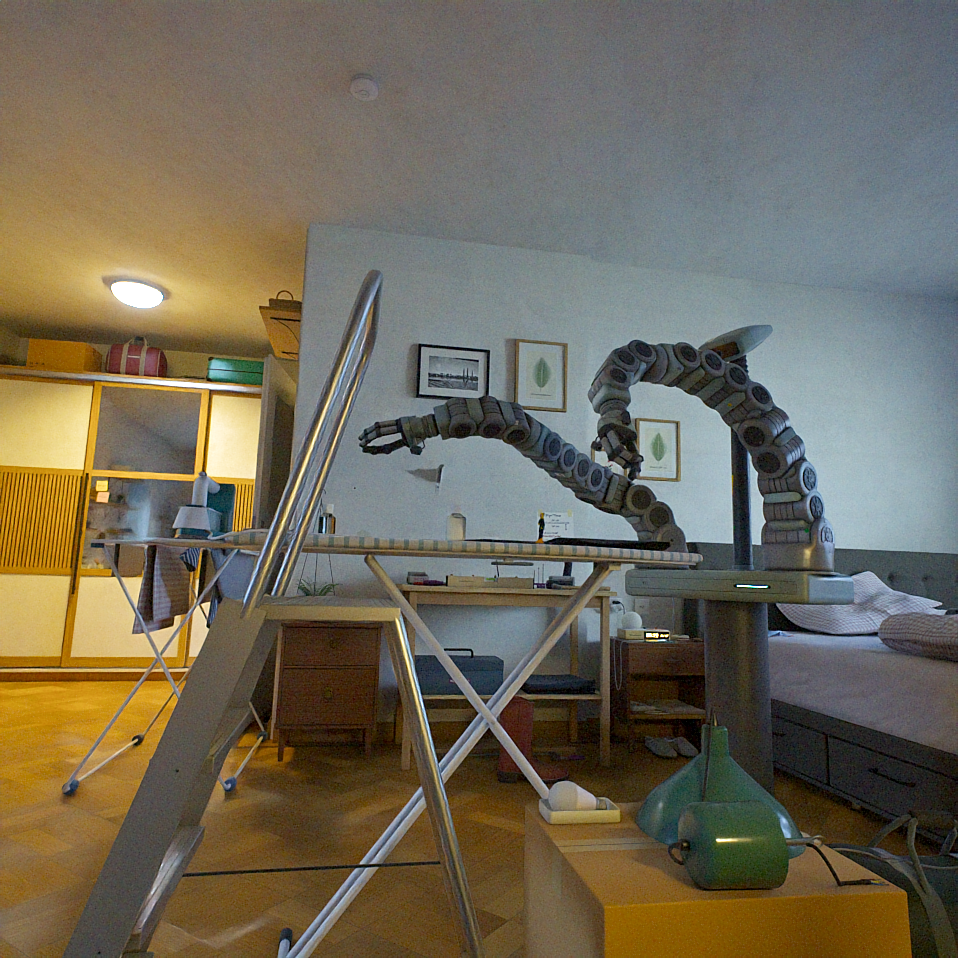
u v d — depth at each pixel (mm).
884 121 2813
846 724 2573
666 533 2043
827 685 2759
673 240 3801
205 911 1687
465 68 2575
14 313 5251
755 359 4184
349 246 3752
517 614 3640
